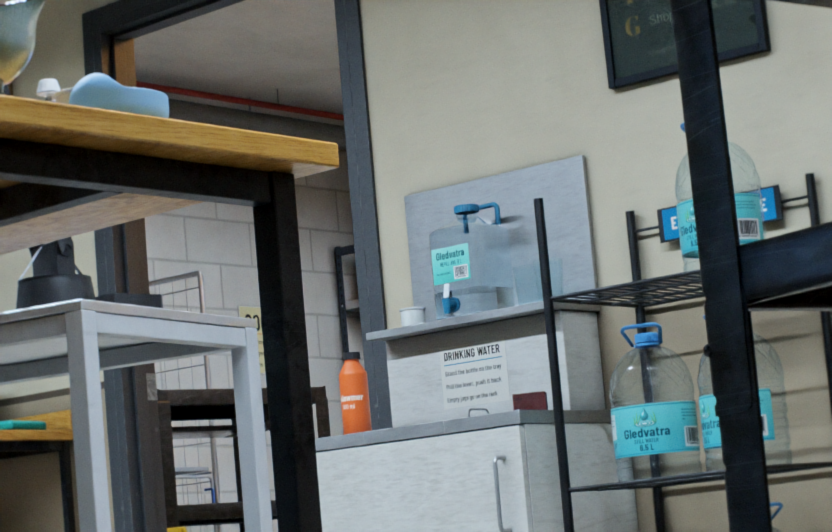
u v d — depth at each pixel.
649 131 4.801
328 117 9.055
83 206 2.650
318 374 9.374
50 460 6.133
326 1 7.537
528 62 5.044
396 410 5.062
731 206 1.805
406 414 5.041
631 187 4.826
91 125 2.238
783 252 1.752
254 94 8.898
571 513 4.422
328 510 4.815
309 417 2.504
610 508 4.680
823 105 4.501
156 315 3.206
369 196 5.342
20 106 2.163
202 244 8.939
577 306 4.791
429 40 5.254
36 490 6.169
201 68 8.363
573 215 4.912
